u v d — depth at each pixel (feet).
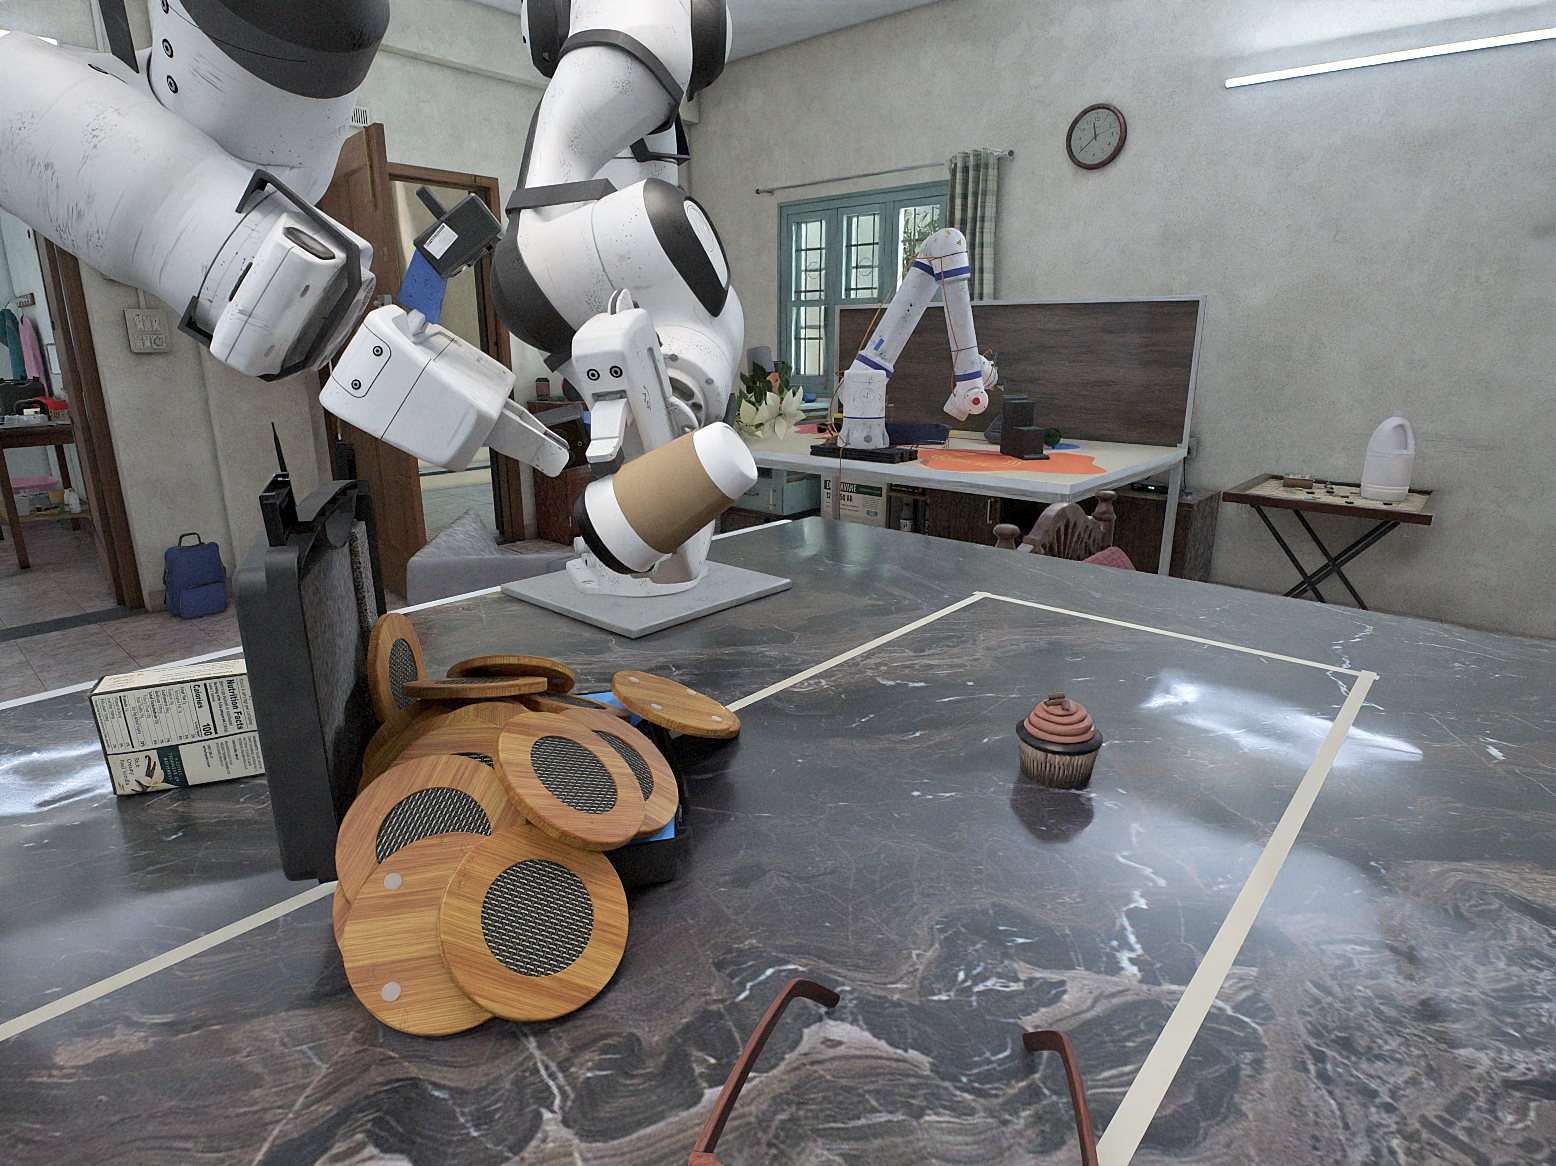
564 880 1.493
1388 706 2.576
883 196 16.175
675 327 2.128
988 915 1.636
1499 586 11.131
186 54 1.291
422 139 14.751
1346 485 11.875
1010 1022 1.373
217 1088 1.235
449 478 24.160
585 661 2.952
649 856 1.698
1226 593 3.765
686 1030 1.358
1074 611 3.510
